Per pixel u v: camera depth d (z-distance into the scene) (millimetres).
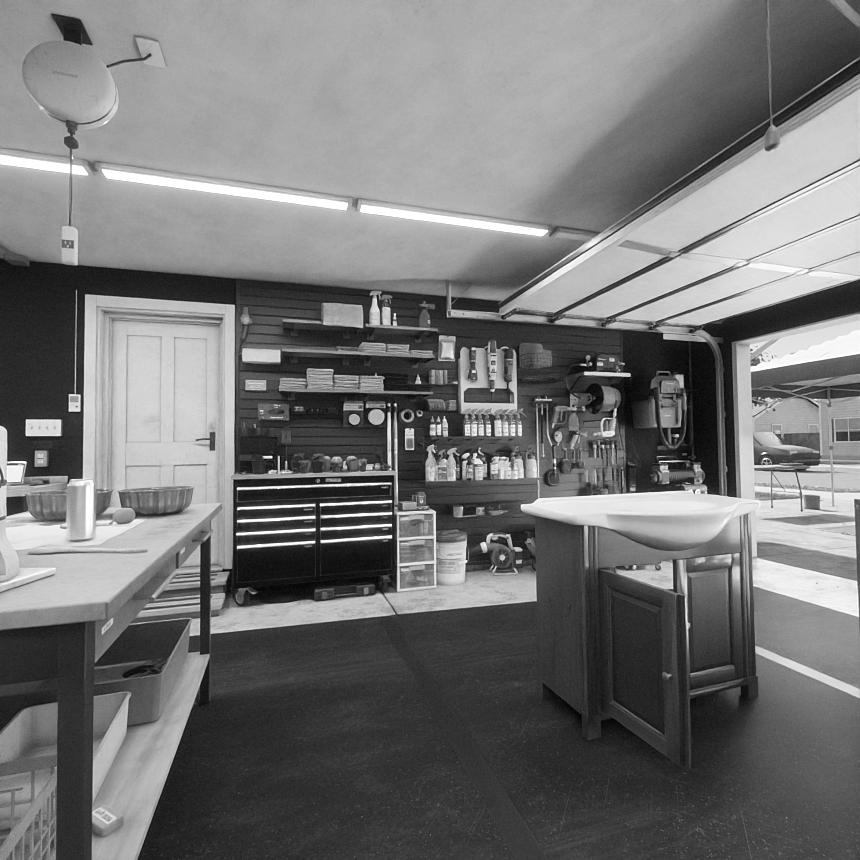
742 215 2396
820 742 1790
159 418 3808
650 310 4060
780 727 1887
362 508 3628
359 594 3619
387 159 2290
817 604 3329
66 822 787
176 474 3829
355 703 2102
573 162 2332
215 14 1516
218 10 1503
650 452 4996
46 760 1105
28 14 1509
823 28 1594
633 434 4942
